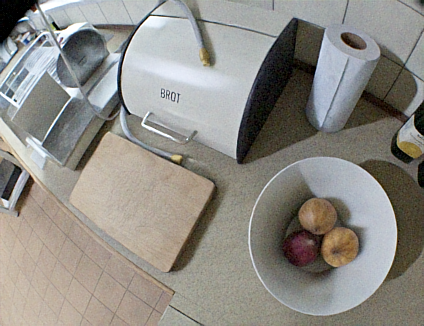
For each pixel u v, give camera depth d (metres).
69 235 1.447
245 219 0.459
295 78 0.535
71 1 0.568
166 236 0.442
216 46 0.368
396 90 0.423
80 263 1.386
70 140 0.492
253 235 0.354
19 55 0.840
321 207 0.381
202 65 0.379
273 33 0.351
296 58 0.528
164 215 0.453
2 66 0.834
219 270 0.438
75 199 0.484
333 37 0.290
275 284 0.344
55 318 1.286
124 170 0.488
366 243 0.377
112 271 1.354
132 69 0.432
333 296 0.342
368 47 0.281
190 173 0.470
